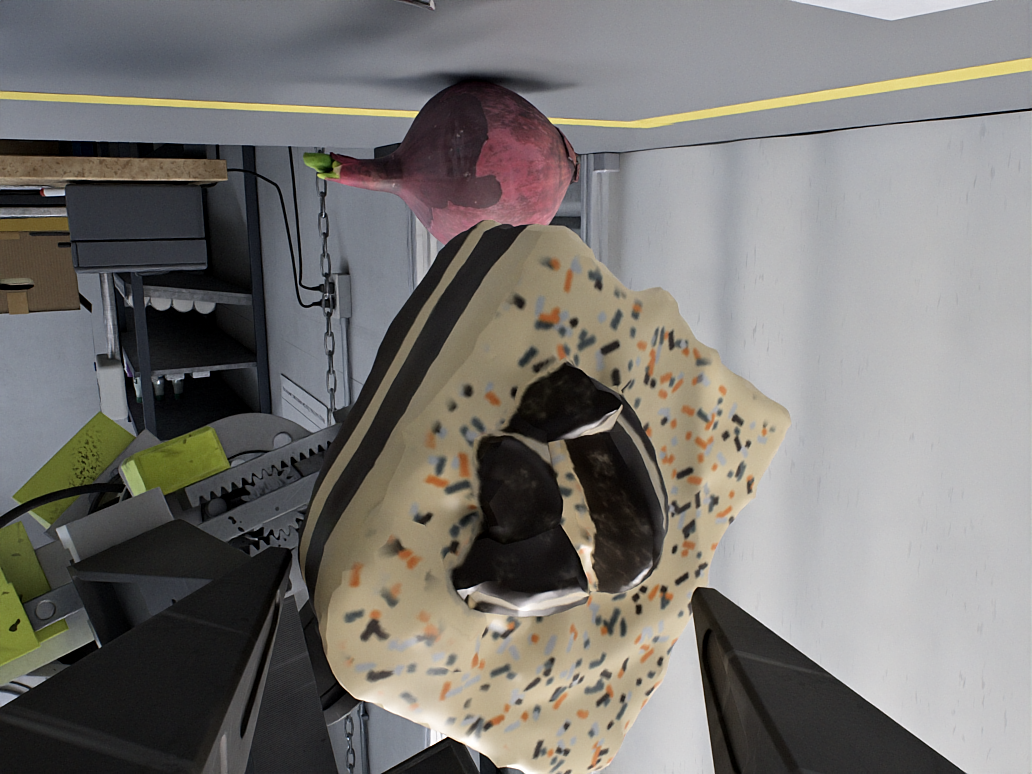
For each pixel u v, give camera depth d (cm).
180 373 309.6
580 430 12.1
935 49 28.8
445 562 12.2
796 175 63.8
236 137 61.2
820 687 12.8
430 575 12.0
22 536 20.7
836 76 34.6
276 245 289.6
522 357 12.2
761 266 66.9
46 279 241.7
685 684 81.8
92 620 19.7
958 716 55.5
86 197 152.7
